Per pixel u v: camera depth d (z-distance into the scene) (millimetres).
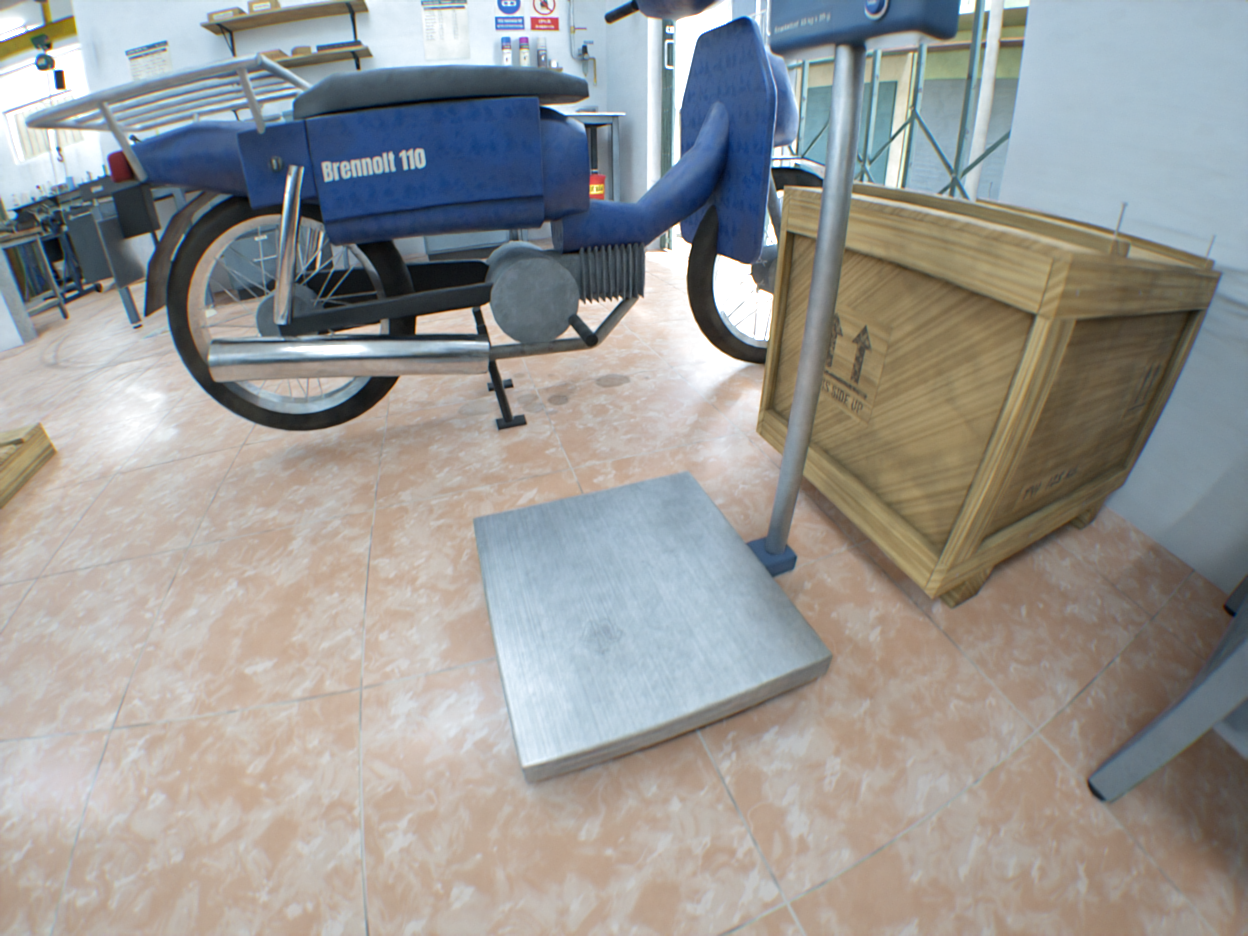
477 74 743
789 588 730
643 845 431
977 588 675
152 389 1430
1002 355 471
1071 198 796
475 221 893
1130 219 694
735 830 441
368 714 542
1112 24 582
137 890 310
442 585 735
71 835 331
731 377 1377
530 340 1049
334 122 693
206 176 671
